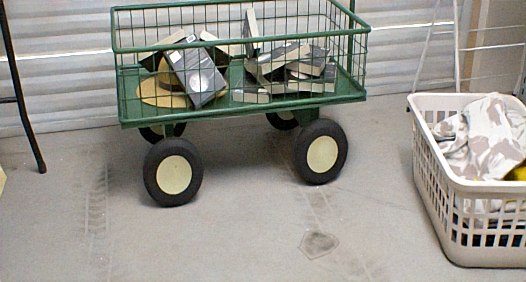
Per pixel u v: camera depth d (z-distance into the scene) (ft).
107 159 7.246
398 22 8.786
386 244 5.805
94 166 7.093
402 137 7.836
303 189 6.681
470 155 5.573
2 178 5.861
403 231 5.996
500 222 5.234
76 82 7.746
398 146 7.612
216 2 7.157
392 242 5.835
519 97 7.040
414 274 5.416
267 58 6.358
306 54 6.691
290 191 6.641
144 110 6.150
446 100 6.706
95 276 5.353
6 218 6.134
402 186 6.756
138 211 6.268
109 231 5.953
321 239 5.867
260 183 6.786
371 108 8.646
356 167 7.127
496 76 8.596
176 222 6.099
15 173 6.933
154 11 7.743
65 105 7.814
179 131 7.502
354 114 8.458
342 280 5.335
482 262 5.445
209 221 6.119
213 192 6.609
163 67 6.405
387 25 8.763
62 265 5.484
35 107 7.714
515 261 5.440
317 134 6.486
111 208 6.313
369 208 6.356
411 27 8.866
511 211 5.511
